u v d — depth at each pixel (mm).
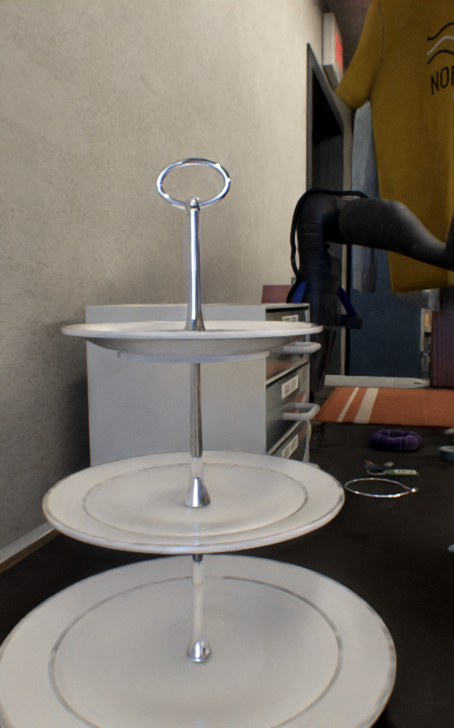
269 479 444
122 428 678
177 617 469
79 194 750
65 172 719
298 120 2061
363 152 1492
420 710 377
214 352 340
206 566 532
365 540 643
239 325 462
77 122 741
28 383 660
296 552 613
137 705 363
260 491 427
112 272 835
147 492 429
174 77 1026
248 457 488
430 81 1210
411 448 1020
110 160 822
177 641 438
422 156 1239
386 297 3447
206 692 381
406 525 685
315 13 2327
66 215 723
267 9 1618
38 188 669
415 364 3442
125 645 431
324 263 933
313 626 442
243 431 639
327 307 940
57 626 437
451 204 1179
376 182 1441
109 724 339
